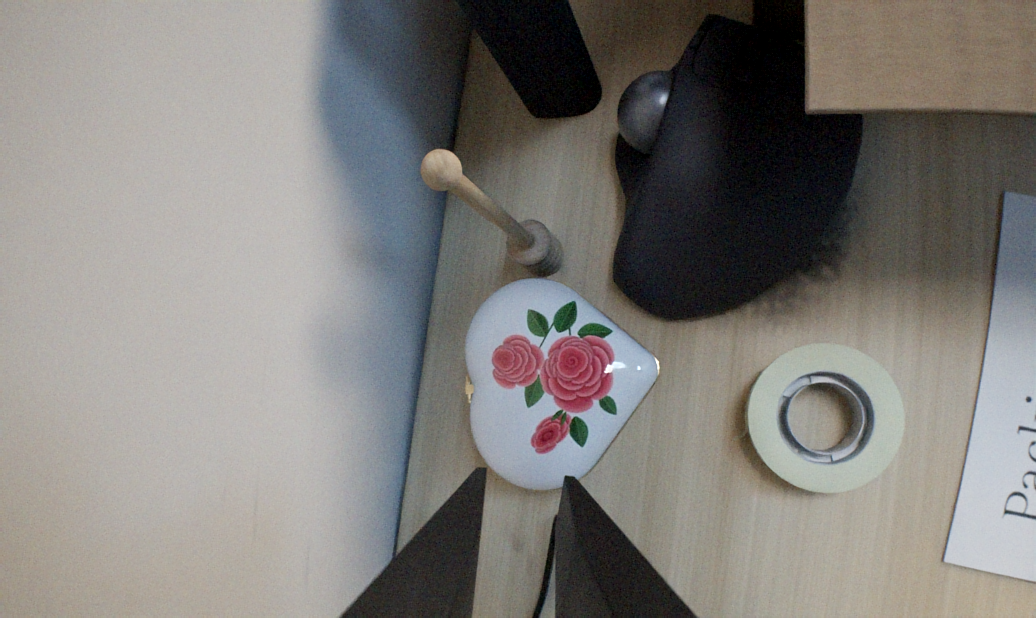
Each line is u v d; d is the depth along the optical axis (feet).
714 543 0.735
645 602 0.183
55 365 0.401
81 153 0.403
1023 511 0.608
